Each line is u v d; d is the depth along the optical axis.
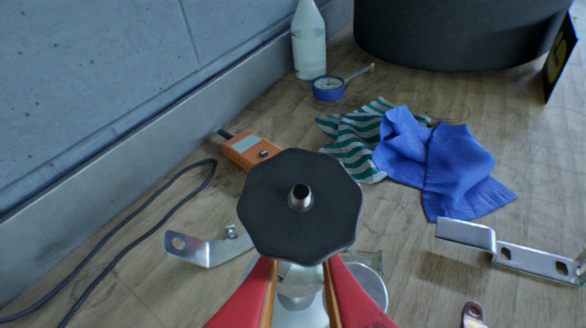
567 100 0.623
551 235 0.404
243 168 0.549
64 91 0.417
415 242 0.414
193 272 0.410
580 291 0.349
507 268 0.377
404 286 0.371
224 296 0.382
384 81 0.748
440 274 0.378
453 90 0.690
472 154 0.489
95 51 0.436
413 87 0.715
